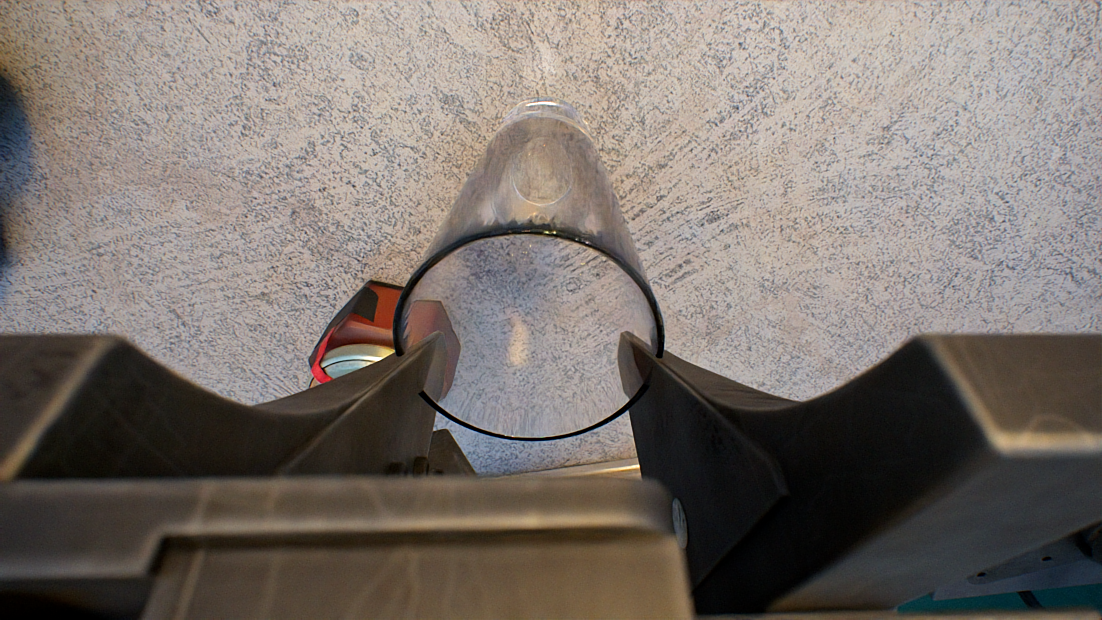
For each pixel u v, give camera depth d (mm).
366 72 216
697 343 296
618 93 221
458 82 218
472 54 212
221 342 294
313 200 247
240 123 227
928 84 219
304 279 271
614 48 211
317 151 234
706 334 292
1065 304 282
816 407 57
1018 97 222
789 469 63
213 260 265
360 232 257
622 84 219
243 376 309
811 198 247
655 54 212
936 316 286
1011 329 291
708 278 272
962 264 268
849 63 215
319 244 260
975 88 220
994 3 203
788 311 284
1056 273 271
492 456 349
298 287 274
